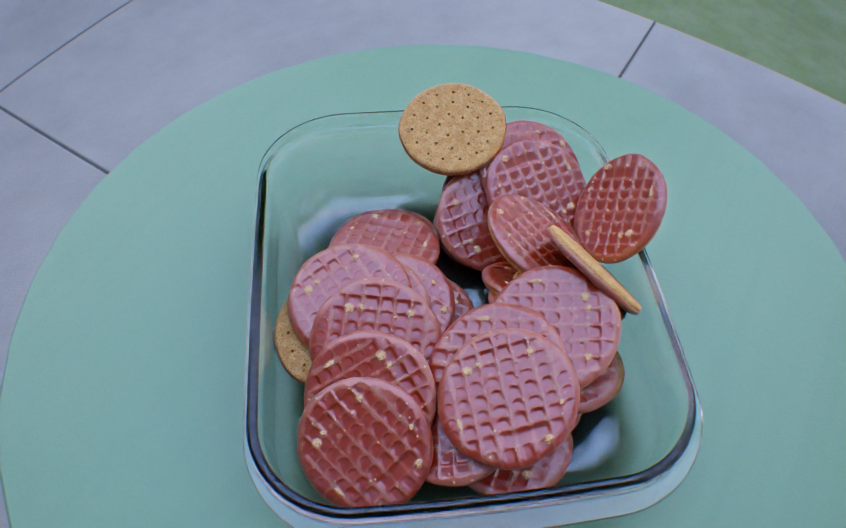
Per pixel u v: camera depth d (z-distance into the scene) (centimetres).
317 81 56.0
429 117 42.9
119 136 158.6
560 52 185.6
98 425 35.4
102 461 34.0
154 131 159.8
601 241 38.8
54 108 166.3
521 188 41.4
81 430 35.1
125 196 47.0
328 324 34.3
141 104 166.8
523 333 32.1
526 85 56.5
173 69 176.8
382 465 31.5
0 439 34.2
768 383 38.3
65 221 140.2
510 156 41.6
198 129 51.9
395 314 34.4
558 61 59.0
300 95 54.8
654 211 36.2
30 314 40.0
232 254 43.8
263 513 32.9
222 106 53.7
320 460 32.1
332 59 58.2
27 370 37.4
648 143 52.2
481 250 41.5
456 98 43.3
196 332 39.9
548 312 33.5
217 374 38.1
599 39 191.3
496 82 56.6
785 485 33.9
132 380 37.5
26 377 37.0
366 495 31.4
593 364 31.9
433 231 42.8
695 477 34.5
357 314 34.4
